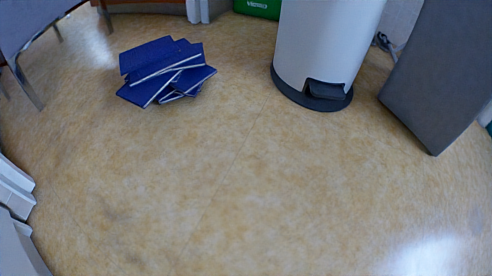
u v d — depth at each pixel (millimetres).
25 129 471
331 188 407
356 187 405
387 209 360
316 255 313
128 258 292
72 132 480
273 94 592
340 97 497
